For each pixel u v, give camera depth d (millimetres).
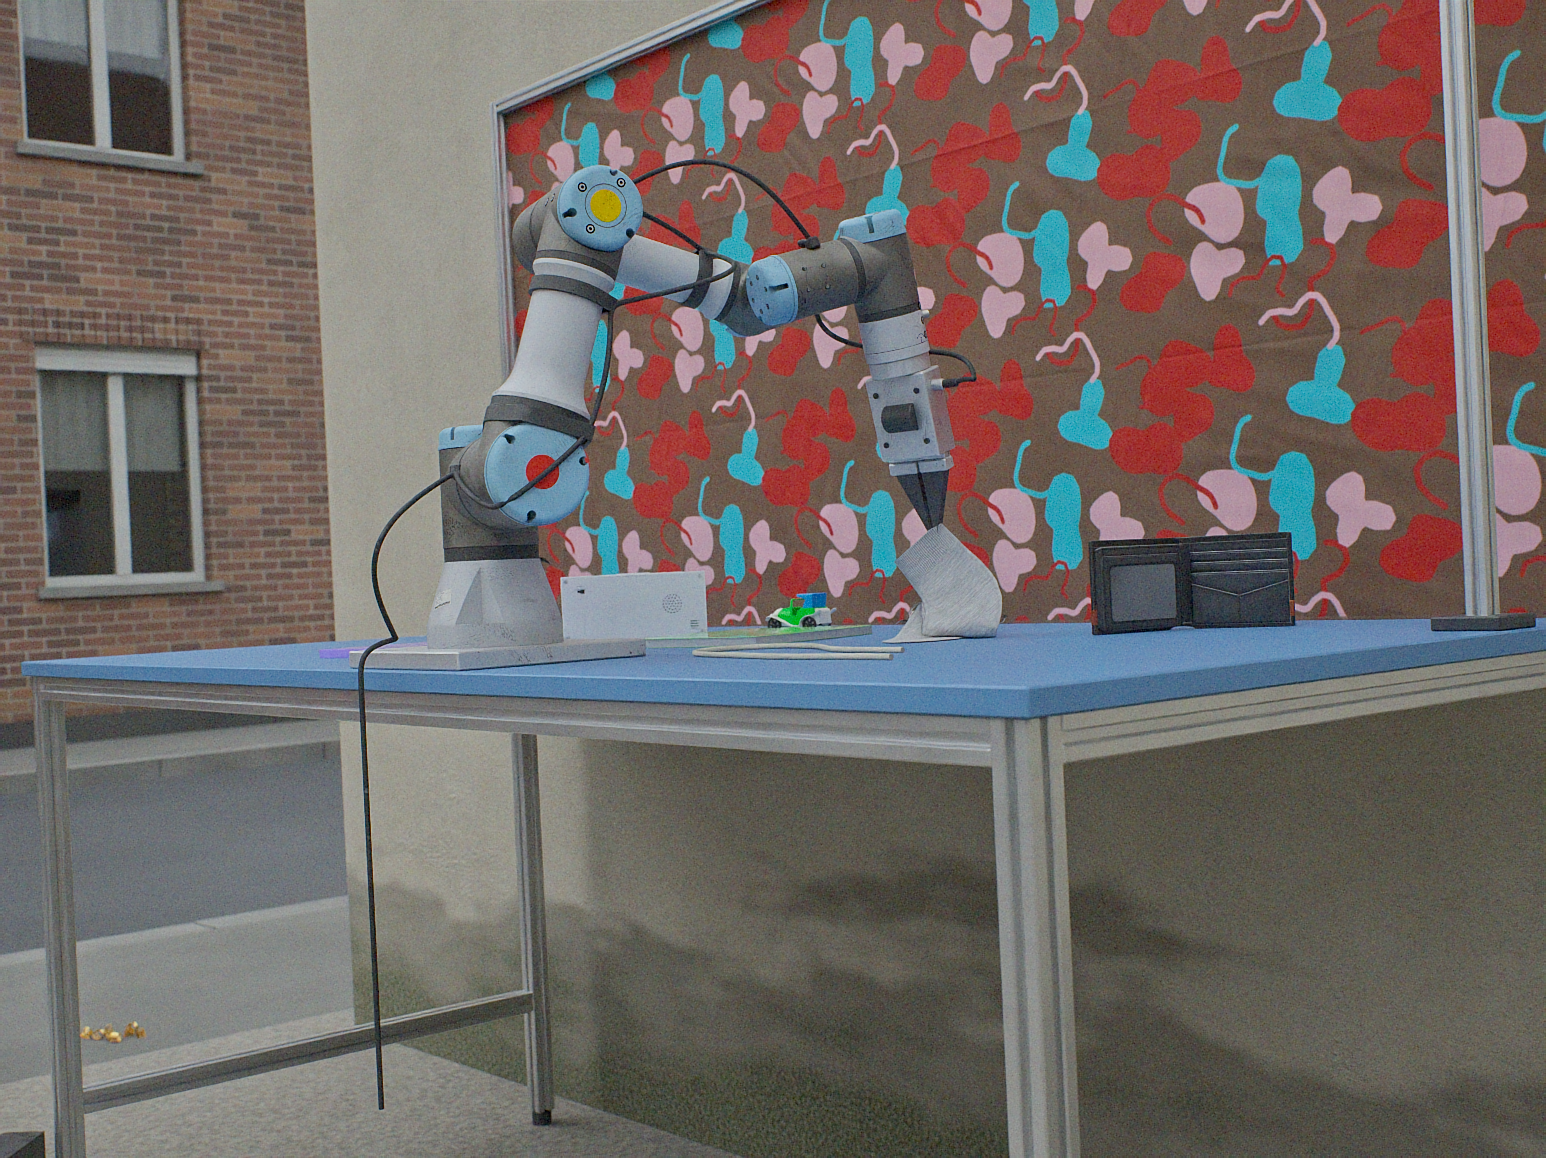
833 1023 2508
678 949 2766
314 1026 3599
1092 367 1996
